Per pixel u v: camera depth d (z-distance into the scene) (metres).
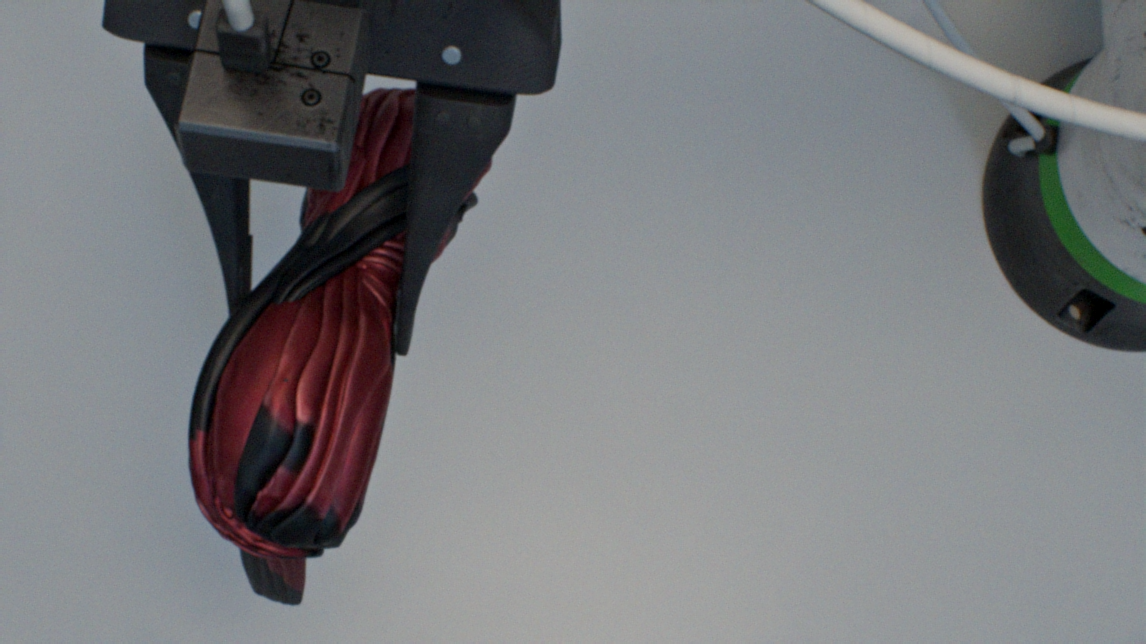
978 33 1.071
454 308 1.047
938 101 1.065
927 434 1.040
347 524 0.661
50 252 1.049
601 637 1.023
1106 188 0.911
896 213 1.056
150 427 1.036
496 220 1.054
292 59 0.503
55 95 1.061
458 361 1.042
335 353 0.647
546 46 0.585
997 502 1.035
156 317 1.044
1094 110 0.453
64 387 1.038
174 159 1.056
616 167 1.058
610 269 1.050
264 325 0.653
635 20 1.070
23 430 1.035
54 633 1.020
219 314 1.045
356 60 0.504
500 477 1.034
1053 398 1.043
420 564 1.027
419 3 0.578
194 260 1.049
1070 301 1.038
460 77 0.593
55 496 1.030
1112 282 0.977
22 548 1.026
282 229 1.052
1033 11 1.073
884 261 1.053
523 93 0.595
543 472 1.035
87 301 1.045
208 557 1.026
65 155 1.056
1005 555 1.031
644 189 1.057
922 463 1.037
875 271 1.052
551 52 0.588
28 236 1.050
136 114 1.060
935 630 1.025
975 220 1.056
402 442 1.036
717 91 1.065
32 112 1.059
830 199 1.057
